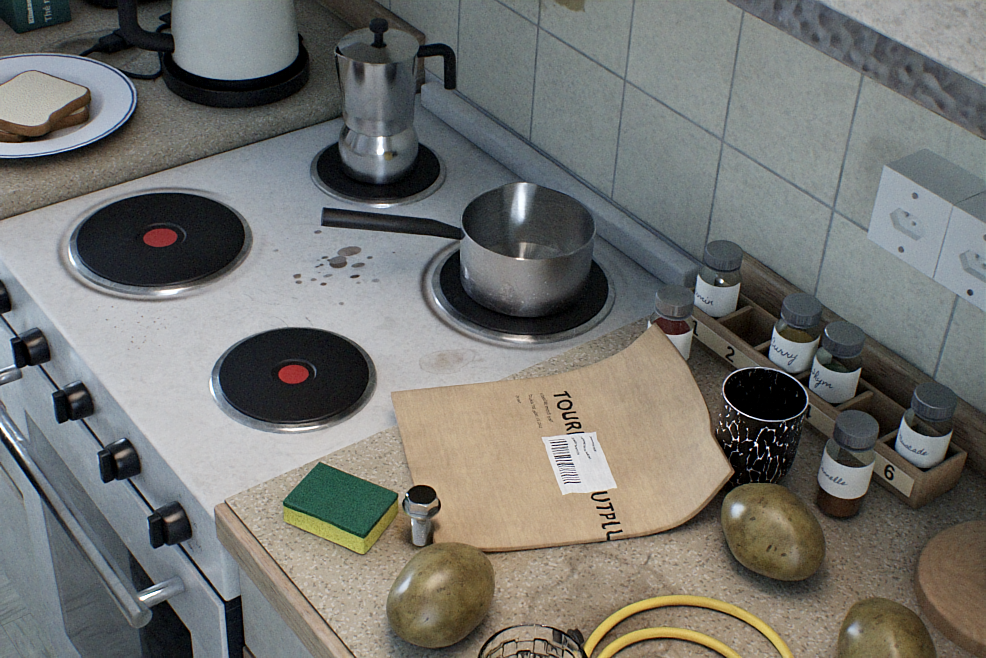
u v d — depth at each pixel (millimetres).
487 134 1789
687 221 1587
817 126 1387
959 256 1232
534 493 1290
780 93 1412
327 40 1964
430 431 1350
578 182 1707
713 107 1494
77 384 1485
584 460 1327
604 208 1665
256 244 1630
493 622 1179
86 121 1756
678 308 1370
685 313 1376
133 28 1782
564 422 1367
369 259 1618
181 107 1805
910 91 1166
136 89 1835
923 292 1349
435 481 1295
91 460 1540
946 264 1246
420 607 1113
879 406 1370
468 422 1362
